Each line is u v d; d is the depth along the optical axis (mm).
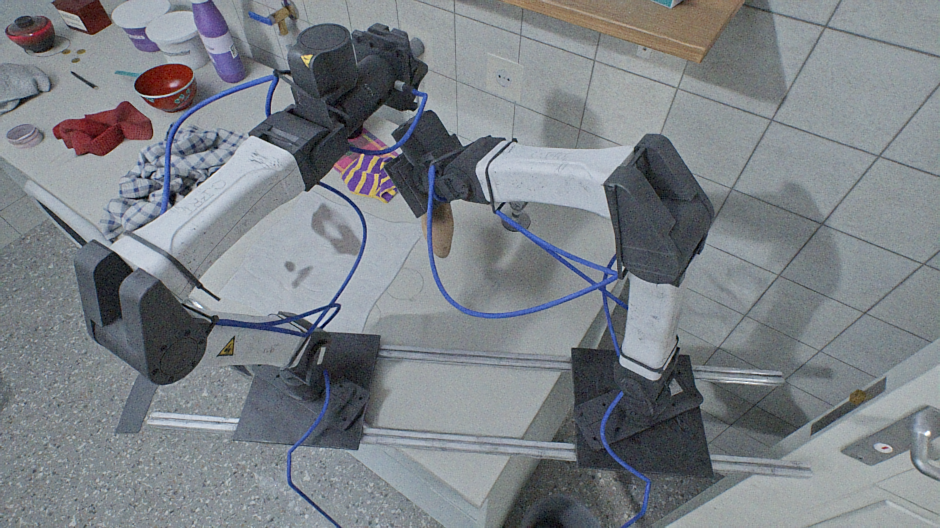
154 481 1633
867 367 1007
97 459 1677
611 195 482
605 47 870
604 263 1005
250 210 523
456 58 1079
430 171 652
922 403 627
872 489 821
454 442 785
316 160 556
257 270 1008
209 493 1608
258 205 529
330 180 1156
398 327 927
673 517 1345
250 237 1060
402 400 844
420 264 1011
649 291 566
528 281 982
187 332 486
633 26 587
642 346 647
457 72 1105
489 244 1038
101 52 1489
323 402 807
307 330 714
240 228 521
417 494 1547
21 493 1618
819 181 815
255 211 529
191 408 1775
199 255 487
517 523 1543
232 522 1558
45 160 1213
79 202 1128
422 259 1018
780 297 1014
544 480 1615
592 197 526
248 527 1549
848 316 953
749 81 773
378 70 624
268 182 525
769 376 841
